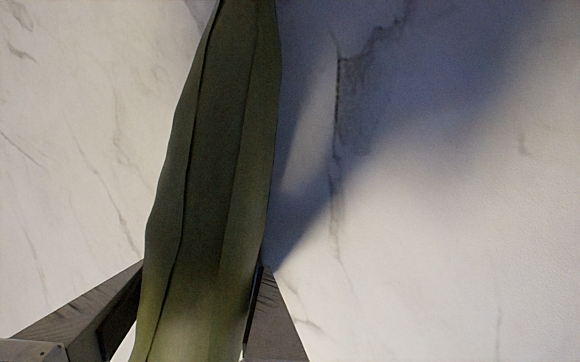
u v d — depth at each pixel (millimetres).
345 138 104
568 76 87
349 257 108
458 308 101
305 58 104
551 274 93
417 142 98
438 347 104
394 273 105
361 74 100
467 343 102
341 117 103
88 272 138
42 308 147
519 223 94
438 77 95
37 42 130
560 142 89
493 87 91
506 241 95
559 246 92
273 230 114
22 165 140
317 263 111
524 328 97
